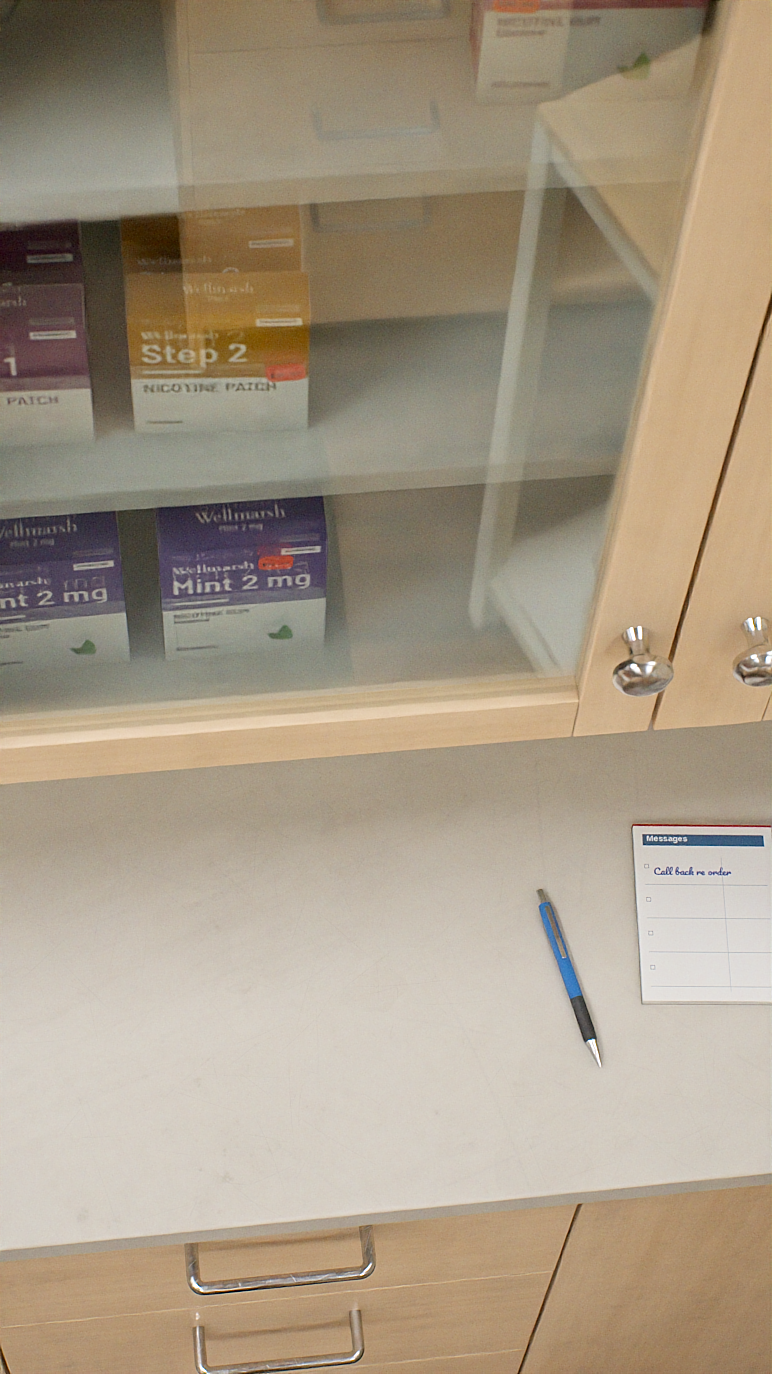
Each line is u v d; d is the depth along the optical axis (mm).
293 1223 1820
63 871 1934
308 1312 2121
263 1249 1947
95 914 1918
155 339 1233
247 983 1897
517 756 1998
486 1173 1836
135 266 1253
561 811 1977
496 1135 1850
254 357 1250
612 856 1960
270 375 1263
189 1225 1808
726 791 1991
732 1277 2181
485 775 1988
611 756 2001
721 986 1905
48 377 1246
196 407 1284
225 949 1910
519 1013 1896
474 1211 1845
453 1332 2235
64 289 1221
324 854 1950
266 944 1913
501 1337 2270
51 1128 1838
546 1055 1881
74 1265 1926
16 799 1961
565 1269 2097
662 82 1108
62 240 1234
